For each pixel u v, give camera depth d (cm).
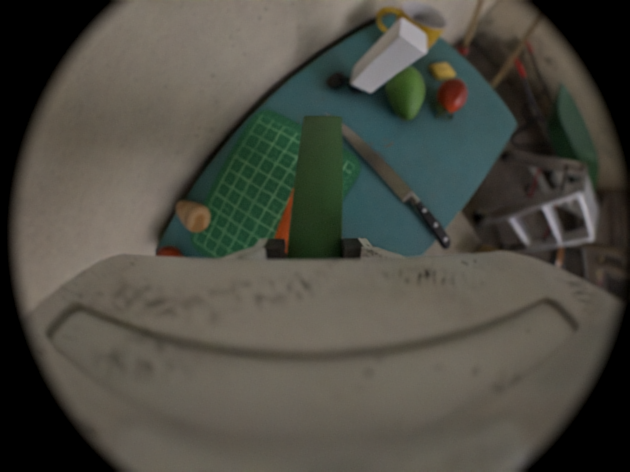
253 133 30.5
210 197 32.1
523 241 89.4
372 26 26.8
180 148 25.2
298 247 11.1
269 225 32.5
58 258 11.6
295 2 15.4
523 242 90.0
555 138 64.7
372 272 5.4
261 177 31.5
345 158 30.8
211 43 14.3
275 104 30.1
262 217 32.3
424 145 30.4
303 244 11.2
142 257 5.7
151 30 7.4
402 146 30.6
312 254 11.0
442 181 31.1
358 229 32.6
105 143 12.4
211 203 32.2
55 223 9.8
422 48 14.1
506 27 53.2
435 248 118.9
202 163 33.4
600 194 58.2
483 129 29.2
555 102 54.1
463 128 29.5
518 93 96.9
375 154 30.1
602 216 55.4
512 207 84.6
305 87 29.5
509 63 48.7
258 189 31.8
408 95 24.0
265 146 30.8
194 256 34.0
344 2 19.5
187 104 19.7
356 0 20.0
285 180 31.5
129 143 15.8
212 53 15.8
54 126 5.0
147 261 5.4
